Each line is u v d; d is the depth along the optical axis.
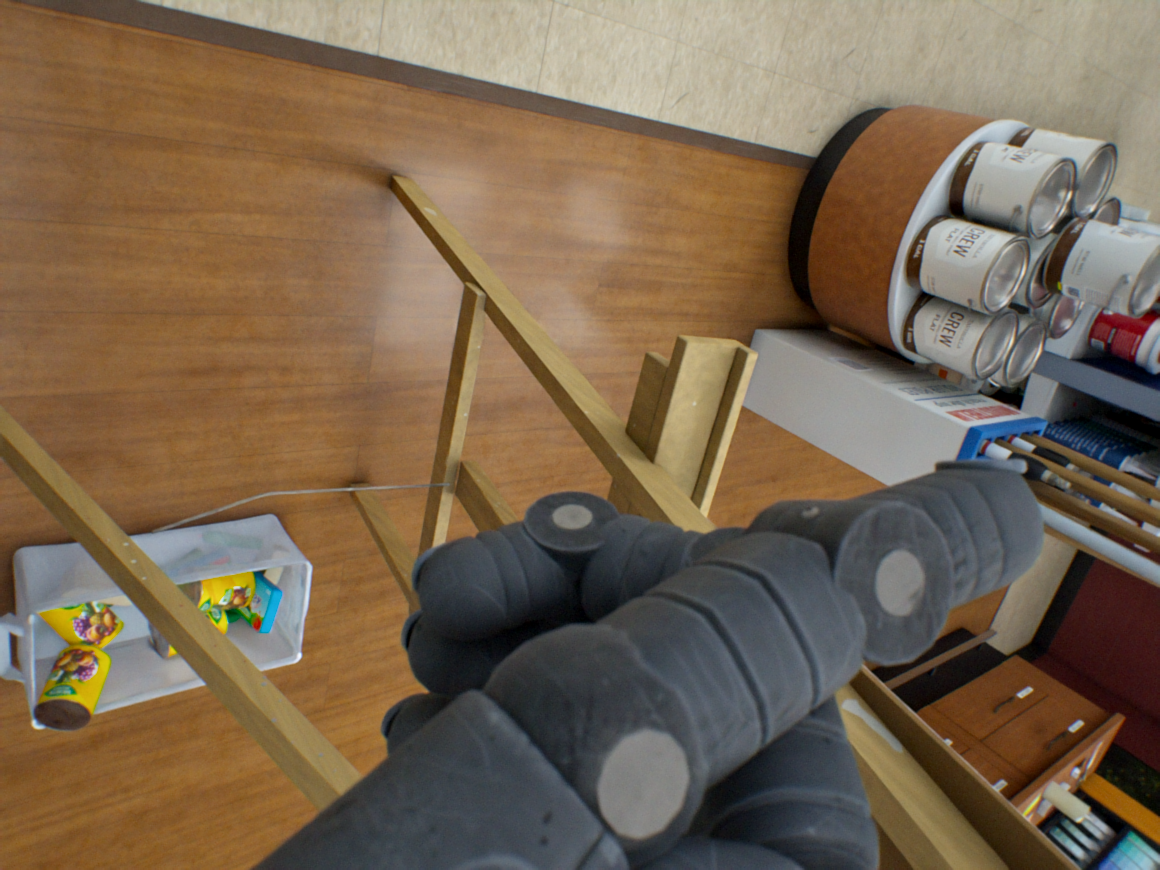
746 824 0.117
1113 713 4.830
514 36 1.419
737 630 0.111
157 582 0.752
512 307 0.994
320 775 0.600
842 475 2.820
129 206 1.172
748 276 2.070
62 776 1.488
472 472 1.075
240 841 1.824
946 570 0.127
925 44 2.110
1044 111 2.616
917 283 1.851
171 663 1.527
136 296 1.227
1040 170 1.686
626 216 1.743
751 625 0.111
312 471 1.538
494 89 1.435
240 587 1.425
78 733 1.472
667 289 1.912
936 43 2.136
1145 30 2.799
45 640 1.356
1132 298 1.727
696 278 1.956
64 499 0.836
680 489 0.716
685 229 1.865
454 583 0.160
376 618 1.791
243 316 1.337
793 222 2.076
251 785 1.774
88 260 1.169
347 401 1.521
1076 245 1.793
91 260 1.171
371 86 1.307
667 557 0.164
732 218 1.945
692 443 0.752
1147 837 3.600
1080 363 2.149
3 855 1.483
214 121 1.192
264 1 1.167
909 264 1.835
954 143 1.829
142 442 1.324
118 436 1.297
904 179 1.850
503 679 0.108
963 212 1.830
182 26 1.118
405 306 1.511
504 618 0.163
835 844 0.113
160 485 1.372
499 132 1.478
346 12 1.239
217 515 1.458
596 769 0.097
